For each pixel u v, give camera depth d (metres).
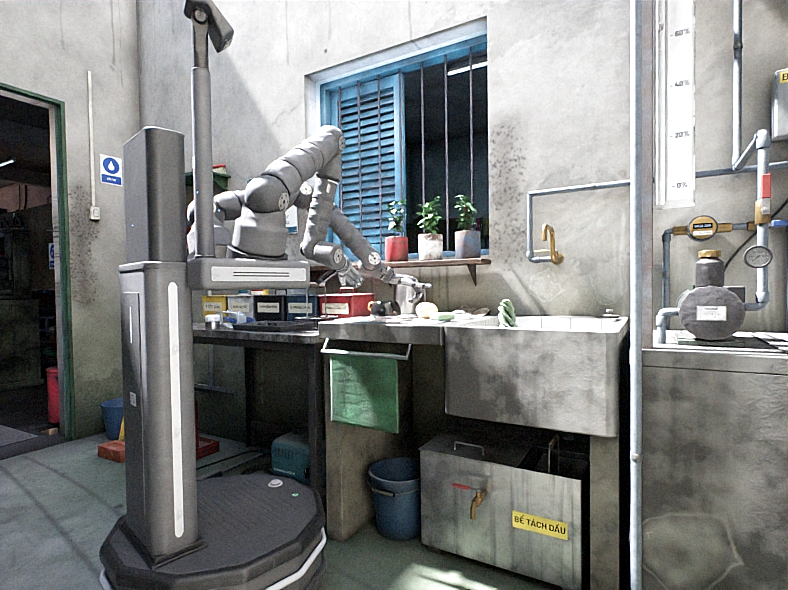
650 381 1.086
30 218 4.678
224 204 1.478
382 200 2.354
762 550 0.987
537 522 1.350
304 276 1.269
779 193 1.413
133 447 1.174
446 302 1.998
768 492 0.979
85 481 2.175
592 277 1.693
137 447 1.150
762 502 0.984
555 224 1.755
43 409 3.519
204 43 1.270
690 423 1.047
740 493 1.004
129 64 3.071
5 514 1.863
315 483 1.657
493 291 1.888
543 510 1.341
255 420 2.633
